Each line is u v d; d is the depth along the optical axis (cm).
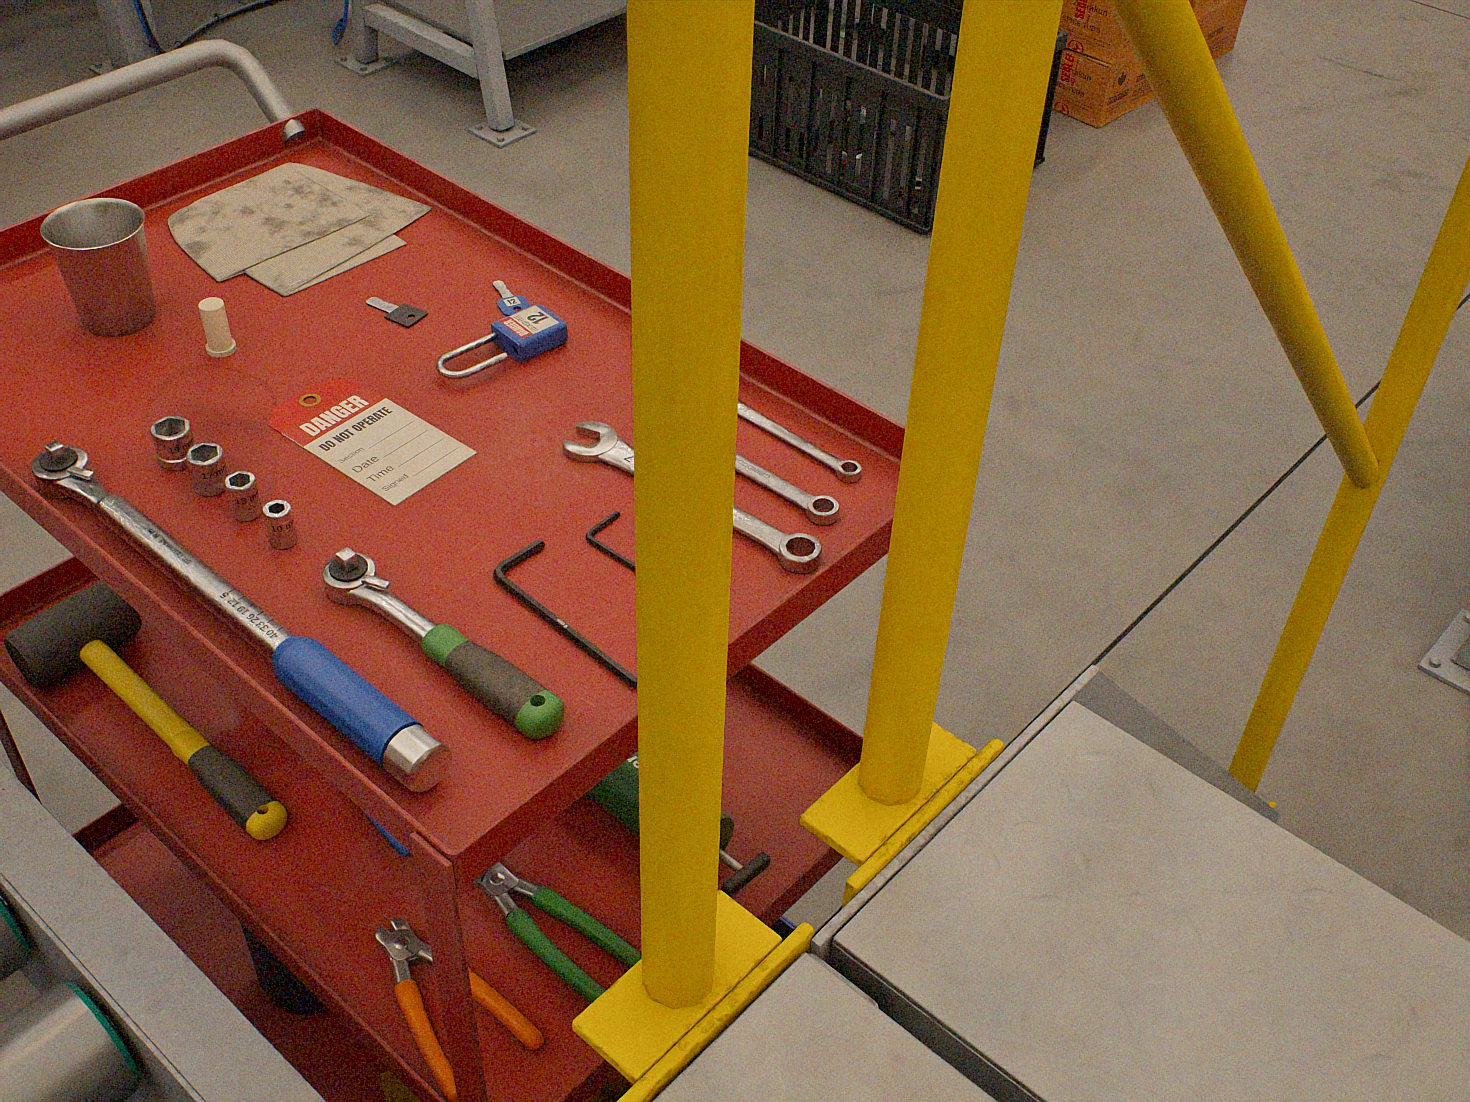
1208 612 214.6
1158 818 79.3
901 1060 68.7
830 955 74.4
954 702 200.5
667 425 47.3
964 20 52.0
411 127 311.6
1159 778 81.3
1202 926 74.5
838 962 74.2
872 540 98.0
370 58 329.8
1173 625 212.4
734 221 43.1
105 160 297.5
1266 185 305.8
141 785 125.5
